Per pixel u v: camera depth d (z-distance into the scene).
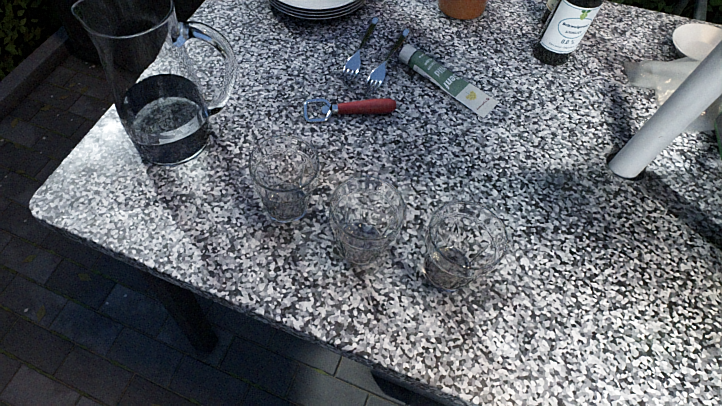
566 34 0.696
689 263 0.556
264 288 0.545
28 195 1.528
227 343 1.258
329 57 0.763
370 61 0.757
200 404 1.178
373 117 0.690
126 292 1.341
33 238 1.439
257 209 0.604
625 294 0.536
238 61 0.759
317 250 0.571
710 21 1.457
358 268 0.558
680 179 0.624
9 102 1.720
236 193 0.618
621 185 0.619
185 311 0.972
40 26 1.871
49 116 1.721
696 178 0.624
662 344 0.504
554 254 0.565
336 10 0.778
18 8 1.756
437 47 0.774
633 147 0.600
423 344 0.507
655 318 0.520
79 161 0.650
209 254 0.570
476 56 0.762
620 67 0.745
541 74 0.737
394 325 0.519
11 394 1.190
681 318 0.519
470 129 0.675
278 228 0.589
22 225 1.465
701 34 0.764
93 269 1.382
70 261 1.396
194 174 0.636
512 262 0.559
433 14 0.823
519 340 0.508
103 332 1.277
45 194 0.620
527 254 0.565
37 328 1.284
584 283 0.544
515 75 0.737
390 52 0.754
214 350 1.248
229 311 1.307
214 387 1.197
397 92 0.718
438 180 0.626
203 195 0.617
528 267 0.556
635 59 0.755
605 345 0.504
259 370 1.219
